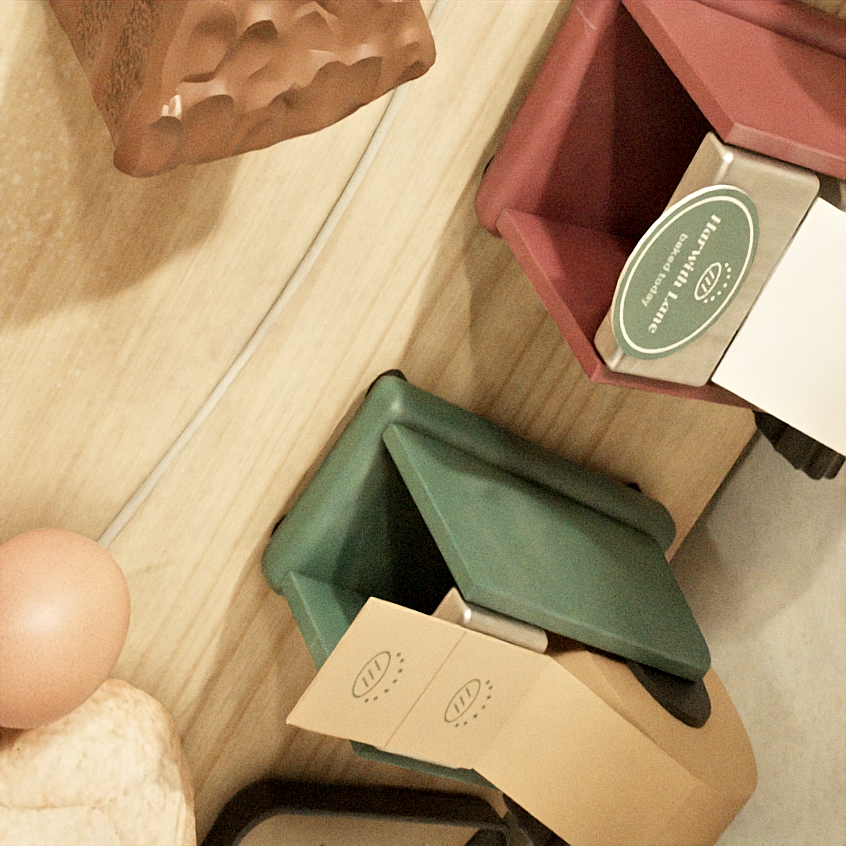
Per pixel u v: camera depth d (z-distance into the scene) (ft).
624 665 2.181
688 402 2.450
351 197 1.926
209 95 1.466
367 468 2.073
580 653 2.131
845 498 2.544
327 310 2.011
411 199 1.989
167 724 2.136
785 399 1.951
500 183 1.969
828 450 2.112
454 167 1.997
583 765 2.092
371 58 1.527
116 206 1.788
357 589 2.175
